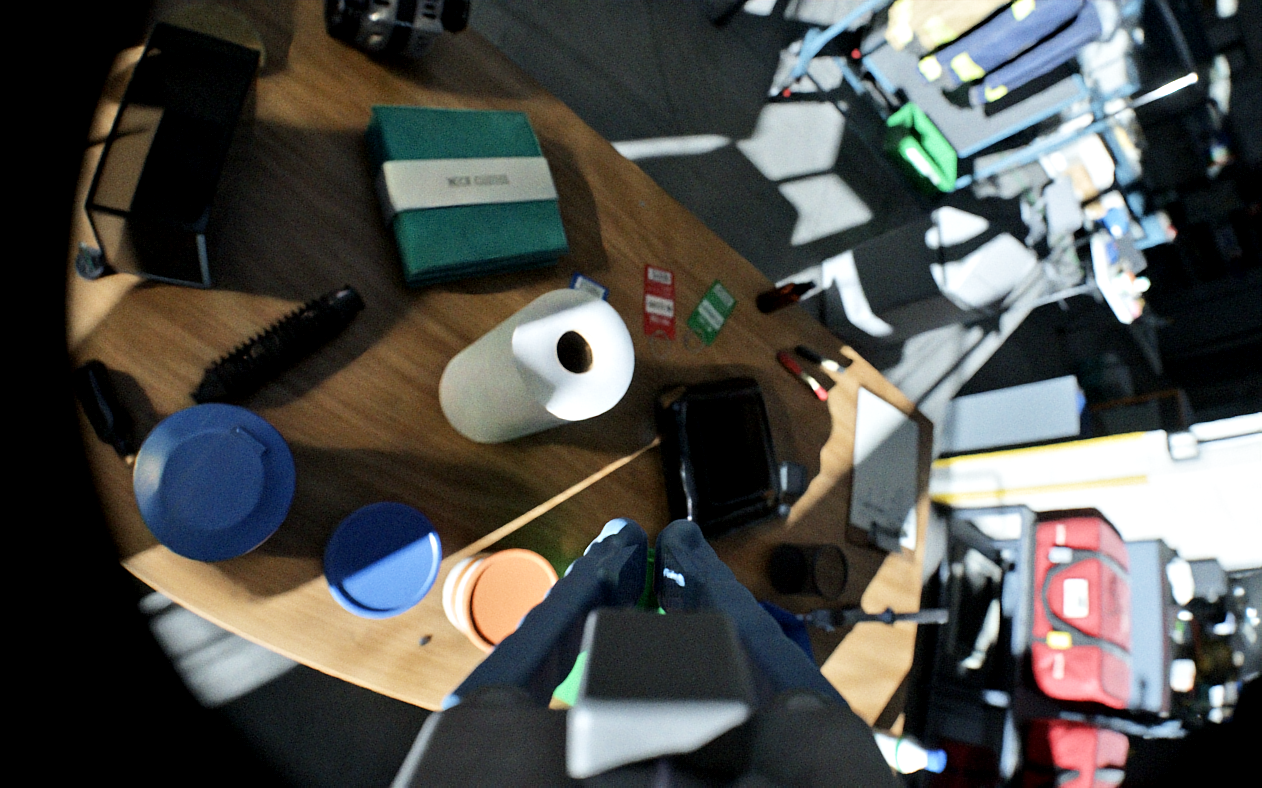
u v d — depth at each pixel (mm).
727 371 968
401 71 731
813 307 2603
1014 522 2739
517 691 133
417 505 607
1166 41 4167
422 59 756
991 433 2823
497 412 559
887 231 3265
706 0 2740
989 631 2618
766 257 2482
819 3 3553
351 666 516
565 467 734
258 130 594
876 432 1191
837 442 1106
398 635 554
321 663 500
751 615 187
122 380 451
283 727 1007
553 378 512
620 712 90
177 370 489
